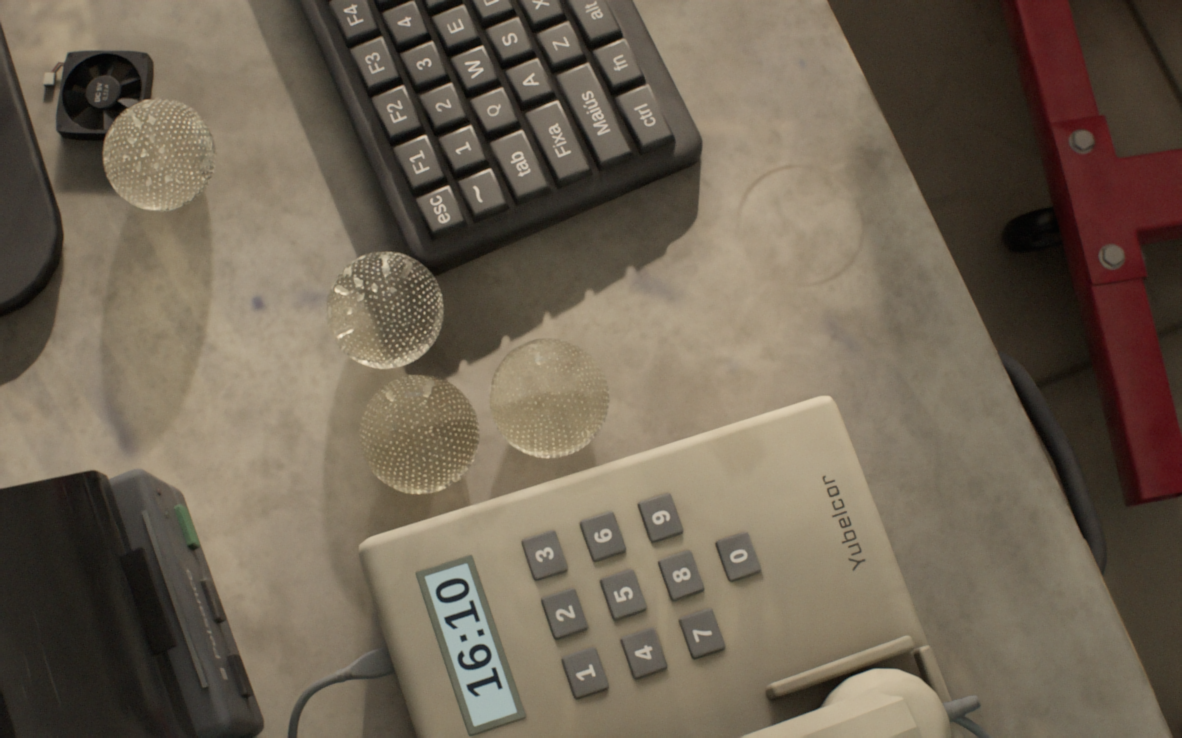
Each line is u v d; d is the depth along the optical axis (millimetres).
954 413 685
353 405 695
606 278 703
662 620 634
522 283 704
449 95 699
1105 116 1499
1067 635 663
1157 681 1385
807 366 692
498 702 617
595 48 712
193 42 736
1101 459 1429
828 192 708
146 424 697
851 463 659
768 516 649
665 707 625
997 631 664
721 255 704
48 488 693
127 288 711
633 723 622
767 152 713
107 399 700
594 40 707
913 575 671
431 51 704
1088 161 1353
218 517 687
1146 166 1350
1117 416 1317
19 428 699
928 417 685
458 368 697
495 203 688
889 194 707
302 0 716
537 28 711
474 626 624
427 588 626
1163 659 1389
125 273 712
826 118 716
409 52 704
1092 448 1432
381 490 687
